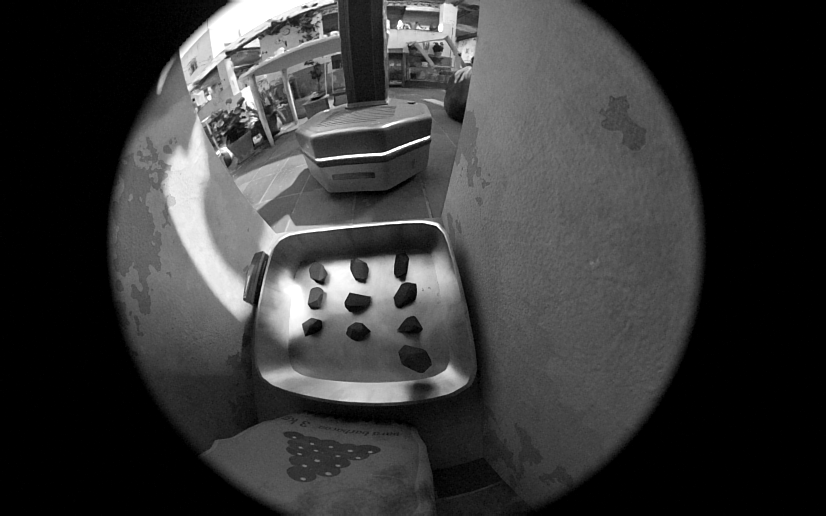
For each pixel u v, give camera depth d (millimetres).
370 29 235
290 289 307
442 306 309
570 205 82
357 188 516
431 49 1945
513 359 144
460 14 1303
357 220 504
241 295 248
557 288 98
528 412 88
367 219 506
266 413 147
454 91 891
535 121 92
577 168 68
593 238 64
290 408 173
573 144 64
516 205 148
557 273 99
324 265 351
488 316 216
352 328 263
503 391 146
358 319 292
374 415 193
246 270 279
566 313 85
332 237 317
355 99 482
